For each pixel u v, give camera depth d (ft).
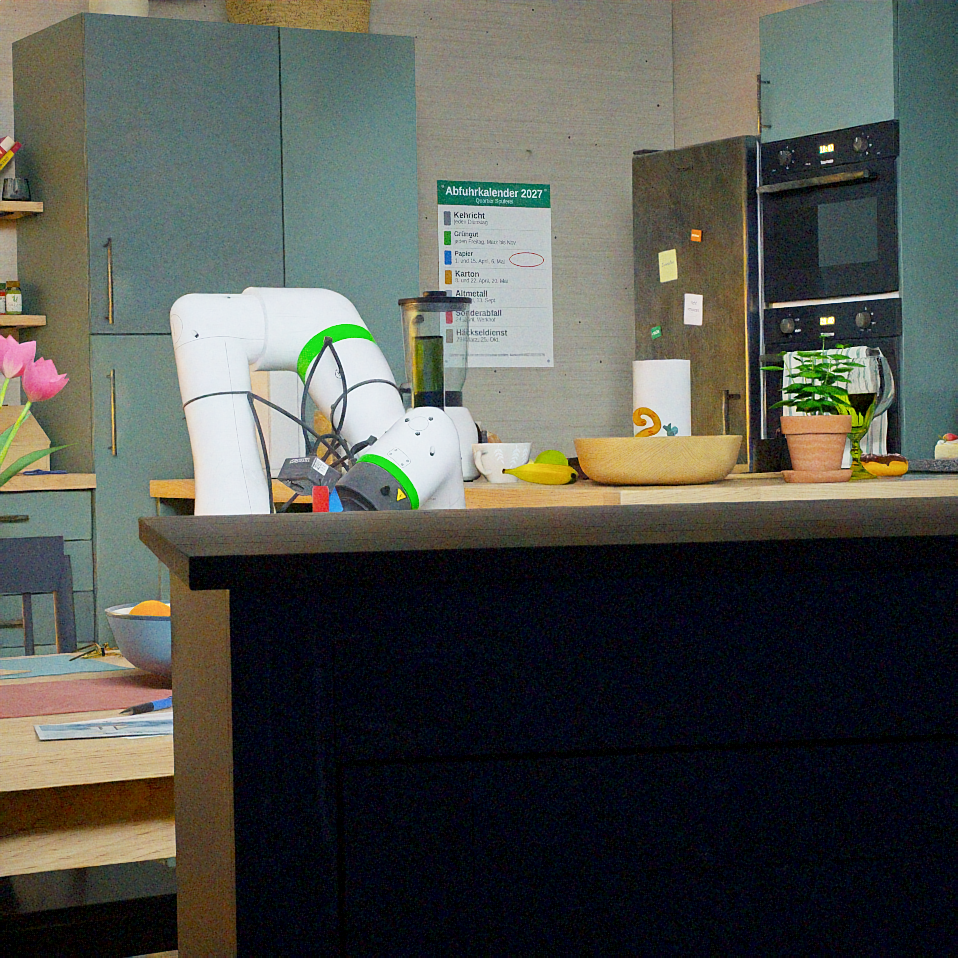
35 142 23.180
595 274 27.162
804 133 22.431
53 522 21.957
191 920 4.896
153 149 22.340
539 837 3.819
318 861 3.756
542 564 3.738
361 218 23.441
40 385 7.924
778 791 3.890
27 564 10.903
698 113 27.261
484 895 3.828
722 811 3.874
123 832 7.256
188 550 3.820
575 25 26.992
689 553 3.781
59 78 22.568
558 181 26.901
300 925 3.752
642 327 24.514
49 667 9.435
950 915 3.972
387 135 23.575
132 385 22.261
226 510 11.119
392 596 3.769
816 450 13.685
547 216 26.814
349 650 3.758
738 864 3.880
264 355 11.515
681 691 3.857
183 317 11.395
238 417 11.292
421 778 3.783
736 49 26.605
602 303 27.213
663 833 3.857
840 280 22.025
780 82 22.724
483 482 15.453
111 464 22.165
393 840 3.777
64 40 22.427
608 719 3.836
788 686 3.890
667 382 15.058
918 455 21.502
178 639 5.120
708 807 3.869
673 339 24.044
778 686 3.887
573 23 26.978
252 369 11.640
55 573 10.960
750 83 26.402
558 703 3.821
